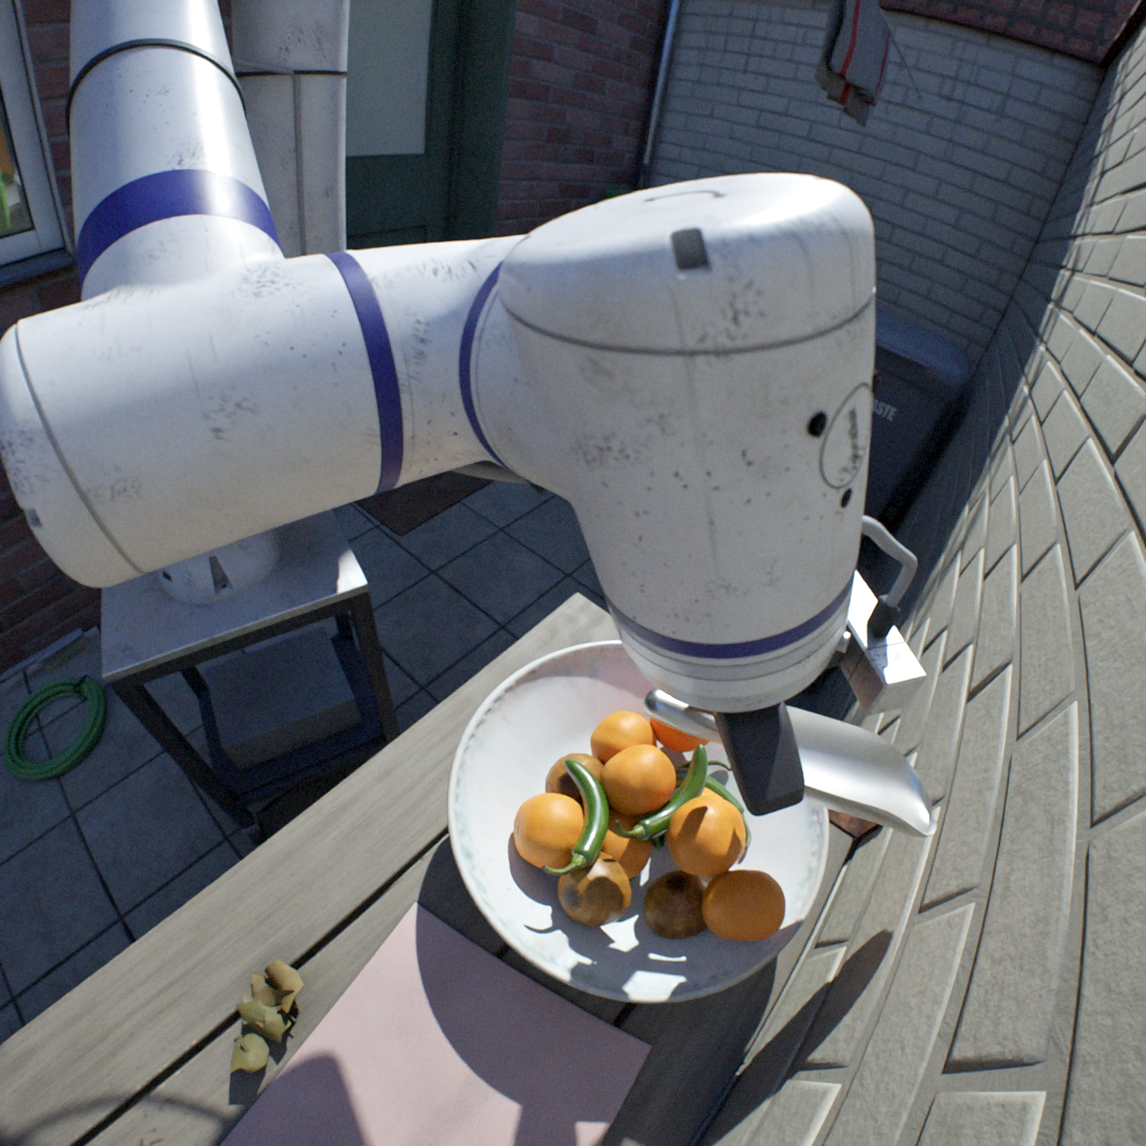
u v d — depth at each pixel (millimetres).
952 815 318
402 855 407
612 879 339
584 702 491
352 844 406
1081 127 1088
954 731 405
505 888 346
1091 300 547
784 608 153
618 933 347
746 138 1855
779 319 96
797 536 135
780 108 1702
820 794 280
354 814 426
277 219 464
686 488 126
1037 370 738
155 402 127
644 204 128
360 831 416
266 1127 232
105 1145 193
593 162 1967
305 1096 254
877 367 1563
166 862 921
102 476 122
